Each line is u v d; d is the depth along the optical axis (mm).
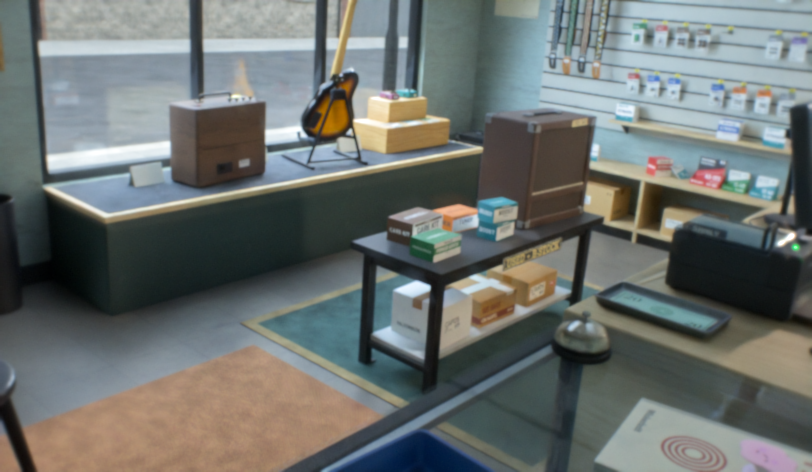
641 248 4680
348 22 3994
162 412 2612
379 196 4399
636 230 4744
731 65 4449
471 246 2921
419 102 4926
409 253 2800
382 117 4779
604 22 4824
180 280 3522
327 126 4251
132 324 3244
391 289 3787
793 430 1039
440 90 5435
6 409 1712
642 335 1170
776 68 4301
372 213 4391
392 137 4637
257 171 3932
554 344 1091
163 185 3650
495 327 3127
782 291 1239
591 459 1266
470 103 5733
